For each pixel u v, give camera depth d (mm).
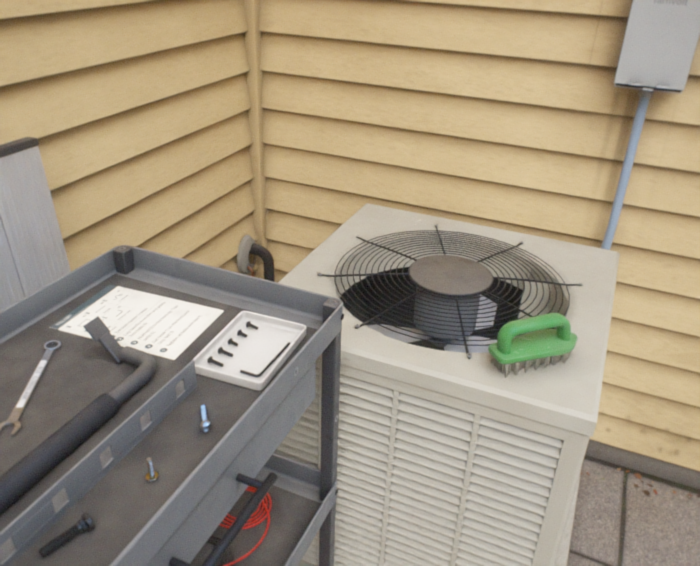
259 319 971
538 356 1021
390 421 1117
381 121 1665
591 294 1265
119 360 871
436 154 1649
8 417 775
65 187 1245
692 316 1563
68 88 1197
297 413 900
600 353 1087
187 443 746
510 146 1571
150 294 1040
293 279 1281
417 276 1272
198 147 1609
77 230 1279
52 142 1193
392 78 1605
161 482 693
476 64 1517
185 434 759
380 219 1559
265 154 1866
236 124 1751
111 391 786
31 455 682
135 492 680
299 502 1140
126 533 634
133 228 1443
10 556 595
